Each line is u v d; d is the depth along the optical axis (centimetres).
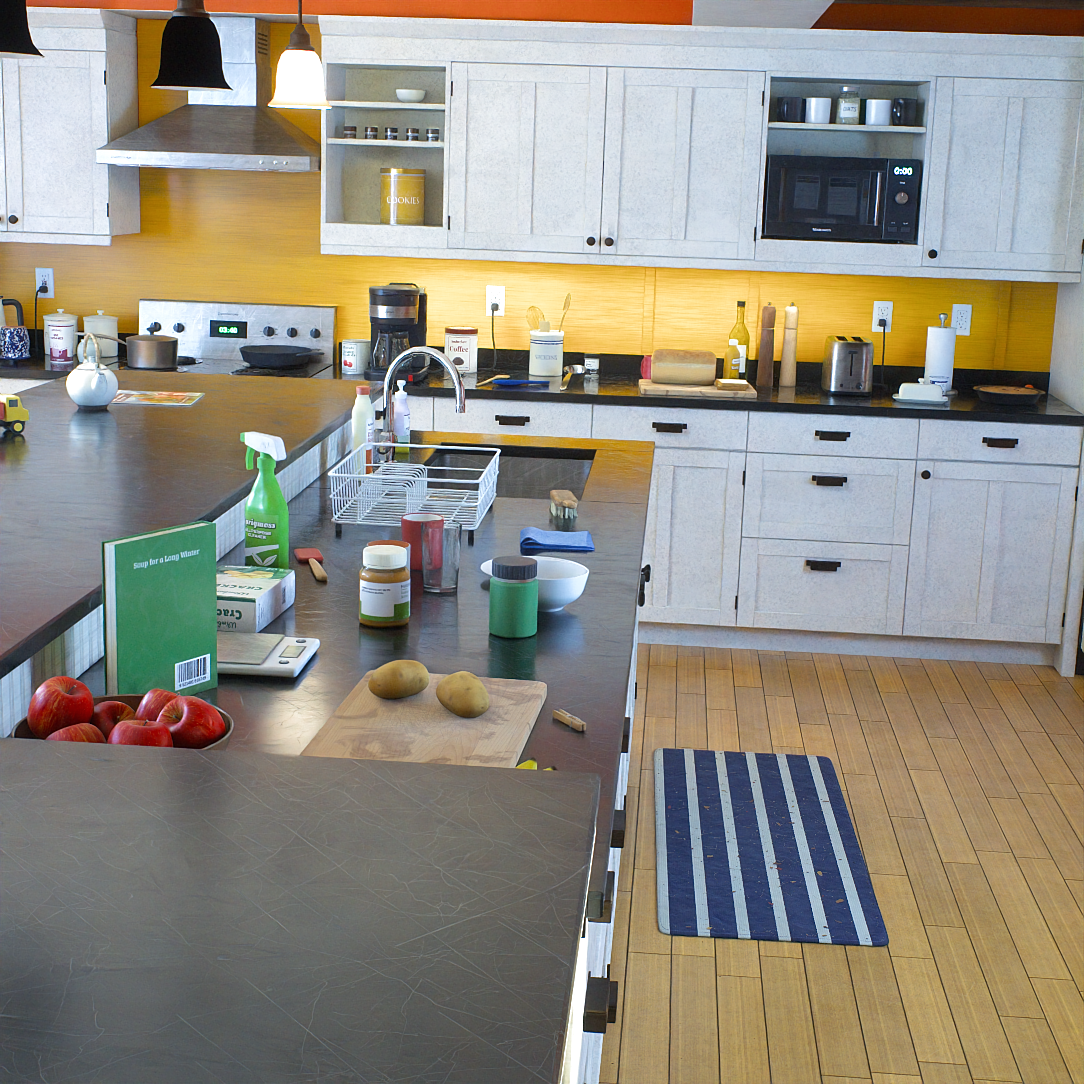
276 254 645.3
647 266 600.7
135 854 156.1
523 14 586.5
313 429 403.7
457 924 144.0
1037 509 582.0
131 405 431.8
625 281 636.8
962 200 587.7
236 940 139.7
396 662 238.5
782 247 595.0
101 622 258.9
